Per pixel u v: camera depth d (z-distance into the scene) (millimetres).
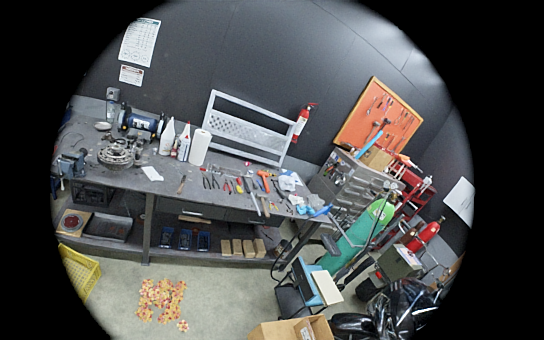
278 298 1712
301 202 1729
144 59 1472
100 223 1465
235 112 1963
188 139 1418
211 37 1502
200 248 1716
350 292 2290
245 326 1498
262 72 1779
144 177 1173
